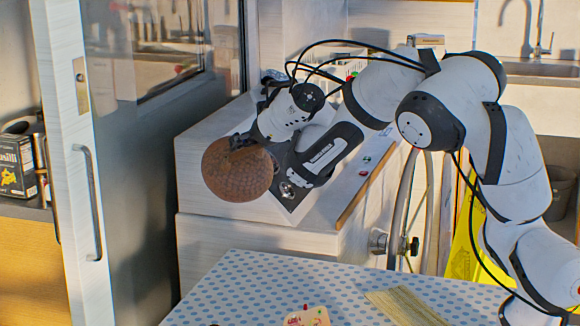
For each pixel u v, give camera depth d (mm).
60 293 2359
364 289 1960
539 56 4024
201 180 2240
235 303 1904
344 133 1438
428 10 4234
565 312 1300
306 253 2190
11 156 2327
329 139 1466
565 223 4145
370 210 2506
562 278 1268
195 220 2276
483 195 1320
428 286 1970
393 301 1888
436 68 1289
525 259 1327
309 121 1589
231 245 2264
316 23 3878
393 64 1320
